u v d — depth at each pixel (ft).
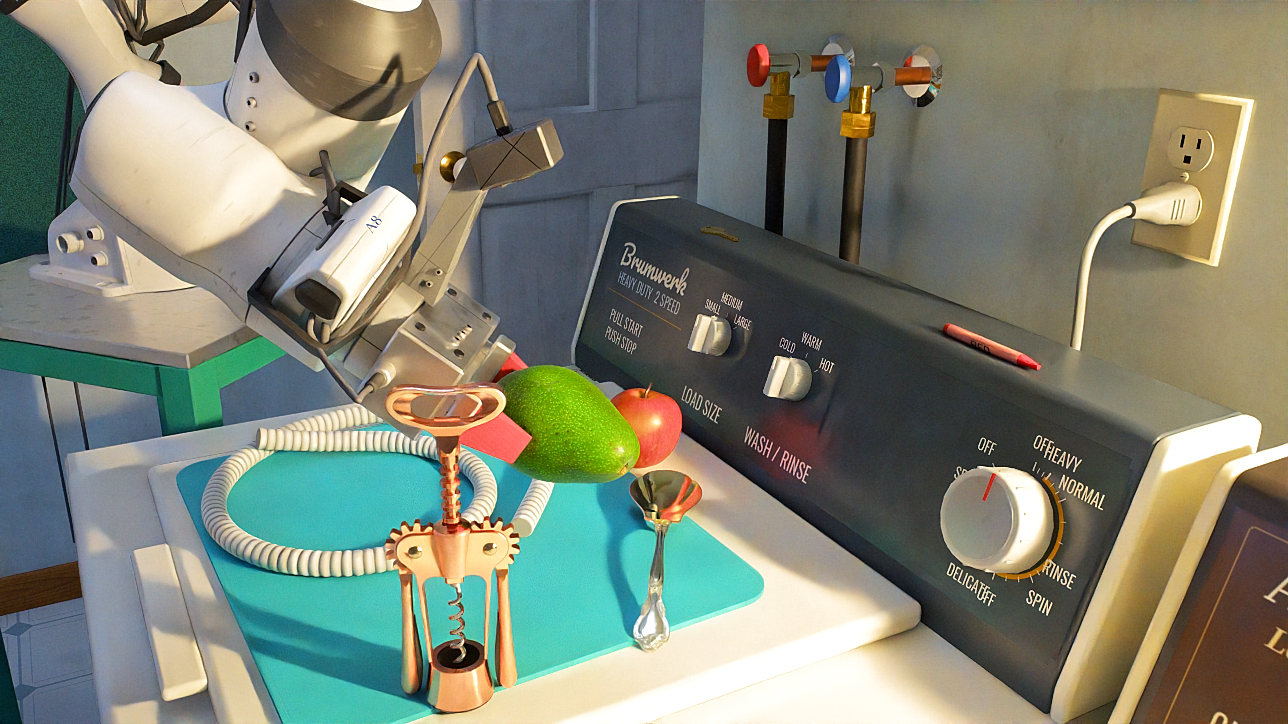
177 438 3.246
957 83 3.093
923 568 2.424
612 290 3.702
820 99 3.634
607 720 2.024
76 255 4.082
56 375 3.641
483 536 1.913
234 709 2.003
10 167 6.404
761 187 4.011
